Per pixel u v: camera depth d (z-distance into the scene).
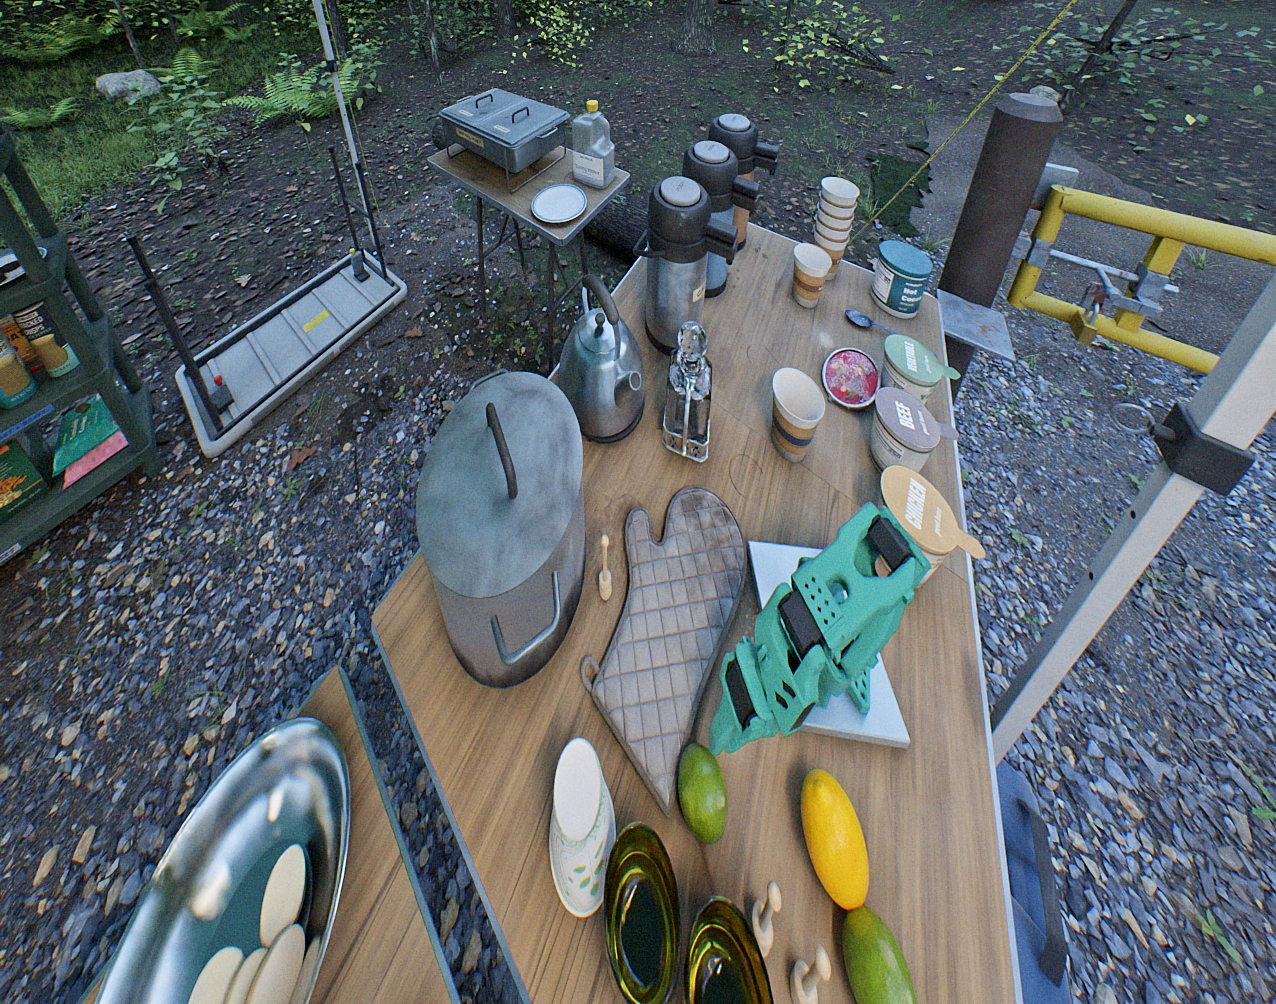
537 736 0.490
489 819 0.445
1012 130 0.912
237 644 1.121
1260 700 0.964
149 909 0.379
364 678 1.061
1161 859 0.811
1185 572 1.115
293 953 0.377
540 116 1.655
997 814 0.434
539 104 1.775
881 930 0.358
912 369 0.745
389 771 0.943
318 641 1.119
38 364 1.368
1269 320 0.407
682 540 0.617
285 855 0.420
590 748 0.414
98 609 1.199
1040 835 0.761
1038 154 0.895
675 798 0.450
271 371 1.813
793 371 0.748
